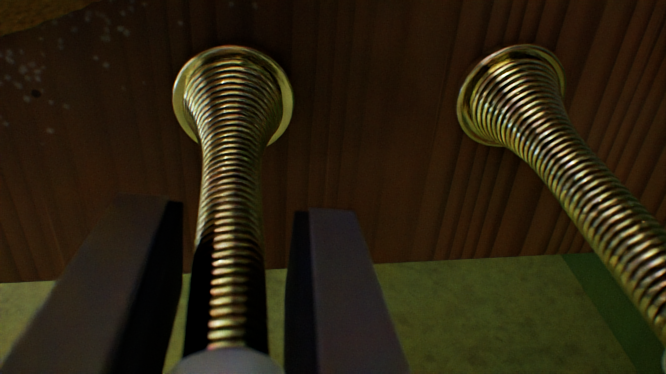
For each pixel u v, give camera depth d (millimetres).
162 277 61
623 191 88
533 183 142
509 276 396
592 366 337
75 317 51
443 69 120
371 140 128
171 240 66
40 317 51
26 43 106
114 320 51
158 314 60
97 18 105
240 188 85
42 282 369
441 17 113
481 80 120
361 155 130
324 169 131
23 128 116
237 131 96
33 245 133
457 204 142
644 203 151
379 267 396
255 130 100
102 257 59
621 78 127
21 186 123
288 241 142
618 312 351
